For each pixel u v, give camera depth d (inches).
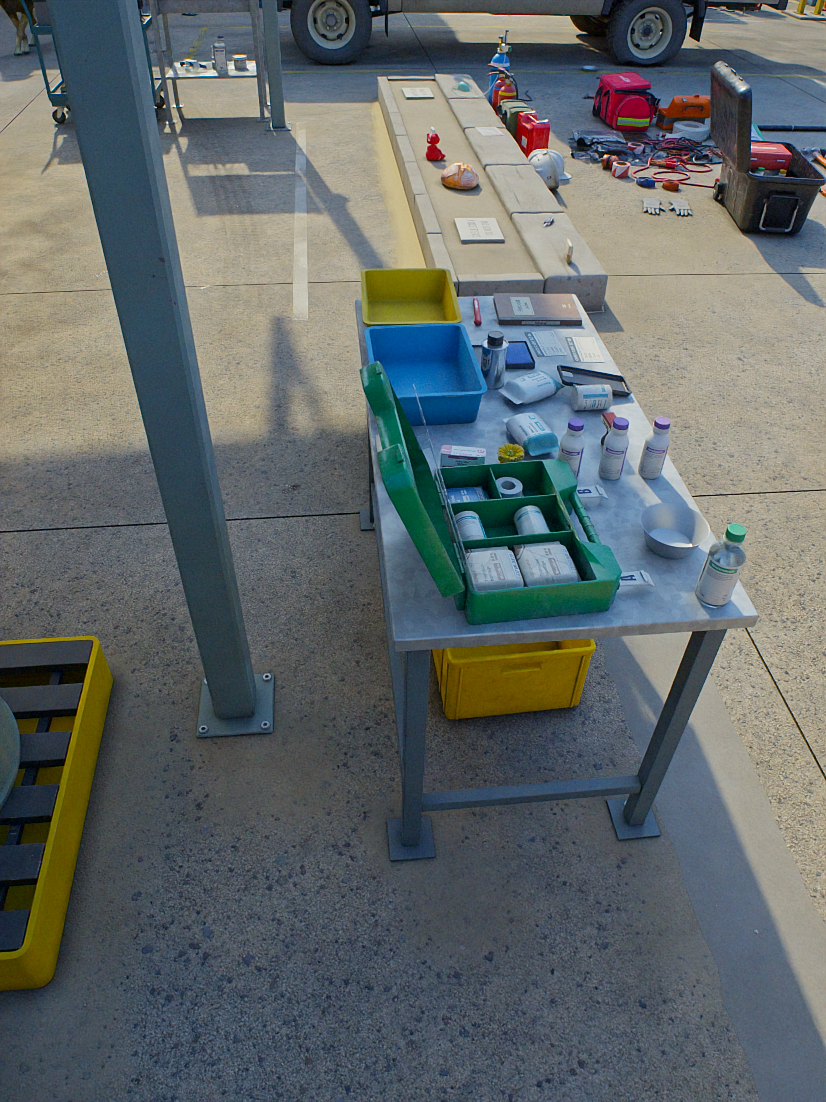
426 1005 61.05
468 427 67.40
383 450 44.32
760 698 83.37
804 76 307.74
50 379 127.69
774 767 77.22
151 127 44.84
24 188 194.28
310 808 73.27
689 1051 58.84
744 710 82.21
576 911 66.65
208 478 60.07
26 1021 59.41
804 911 66.76
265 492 107.20
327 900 67.00
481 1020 60.32
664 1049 58.93
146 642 87.52
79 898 66.55
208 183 197.70
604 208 189.54
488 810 73.45
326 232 174.80
